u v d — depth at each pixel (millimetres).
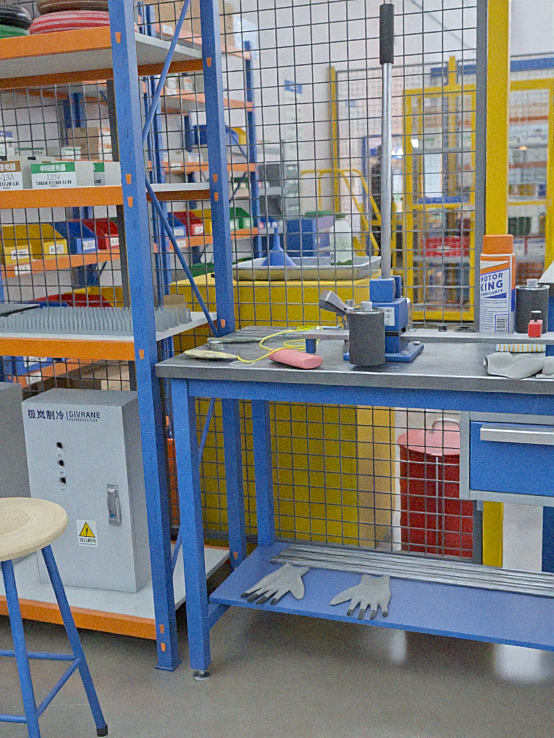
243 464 2684
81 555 2394
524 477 1766
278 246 2794
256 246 5208
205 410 2769
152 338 2046
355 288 2513
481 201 2256
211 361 1983
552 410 1716
